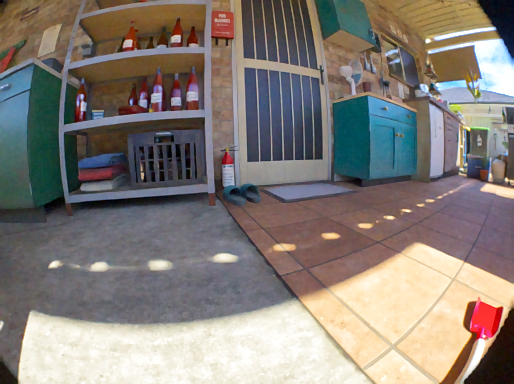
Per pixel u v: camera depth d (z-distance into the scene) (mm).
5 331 108
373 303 303
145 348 231
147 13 903
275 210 986
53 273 368
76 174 1152
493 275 176
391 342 195
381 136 1336
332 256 519
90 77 1001
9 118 520
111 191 958
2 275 252
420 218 678
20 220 668
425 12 1366
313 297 364
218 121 1435
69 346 177
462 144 1915
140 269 475
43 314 217
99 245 586
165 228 779
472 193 908
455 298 207
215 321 314
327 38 1511
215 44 1316
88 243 589
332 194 1219
